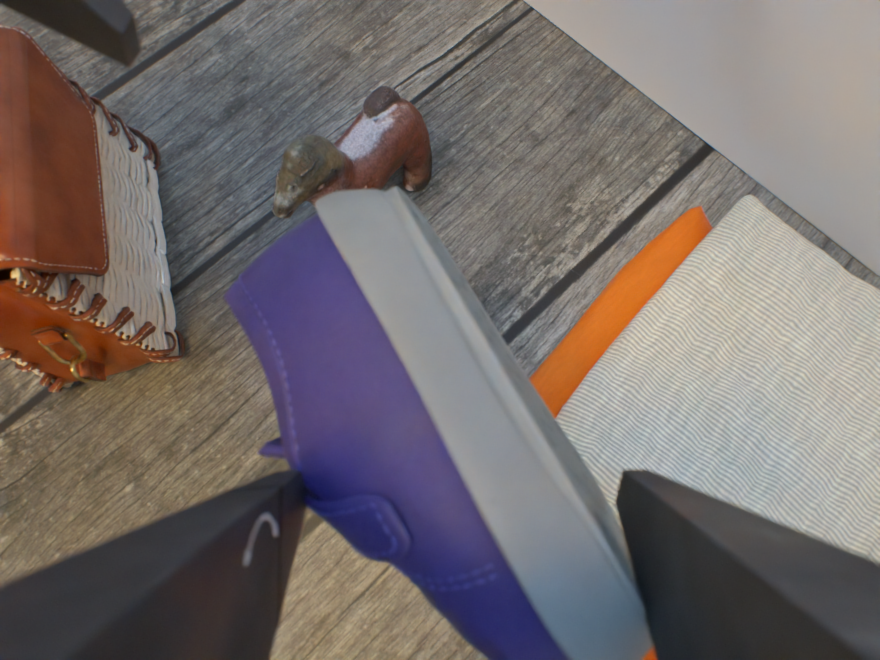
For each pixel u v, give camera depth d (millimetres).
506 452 106
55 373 318
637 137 388
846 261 357
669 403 314
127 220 335
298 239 134
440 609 111
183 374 344
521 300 354
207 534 81
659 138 387
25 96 265
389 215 127
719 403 312
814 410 311
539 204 374
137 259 332
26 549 315
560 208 372
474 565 105
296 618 302
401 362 116
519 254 363
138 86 409
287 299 129
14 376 345
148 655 62
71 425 336
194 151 391
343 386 119
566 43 413
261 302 133
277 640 299
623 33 374
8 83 261
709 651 79
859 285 329
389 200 131
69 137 288
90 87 410
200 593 75
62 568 69
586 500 111
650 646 113
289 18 425
